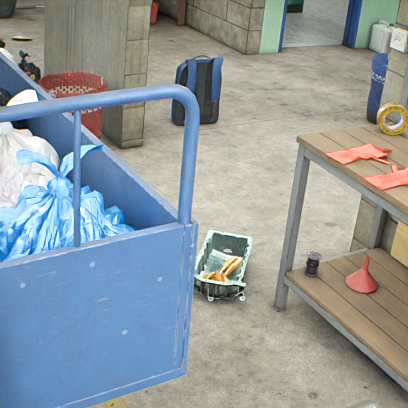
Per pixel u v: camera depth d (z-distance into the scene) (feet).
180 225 5.129
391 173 8.503
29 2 24.710
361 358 9.915
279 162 14.860
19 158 4.935
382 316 9.619
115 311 5.203
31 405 5.222
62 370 5.214
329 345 10.075
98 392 5.539
